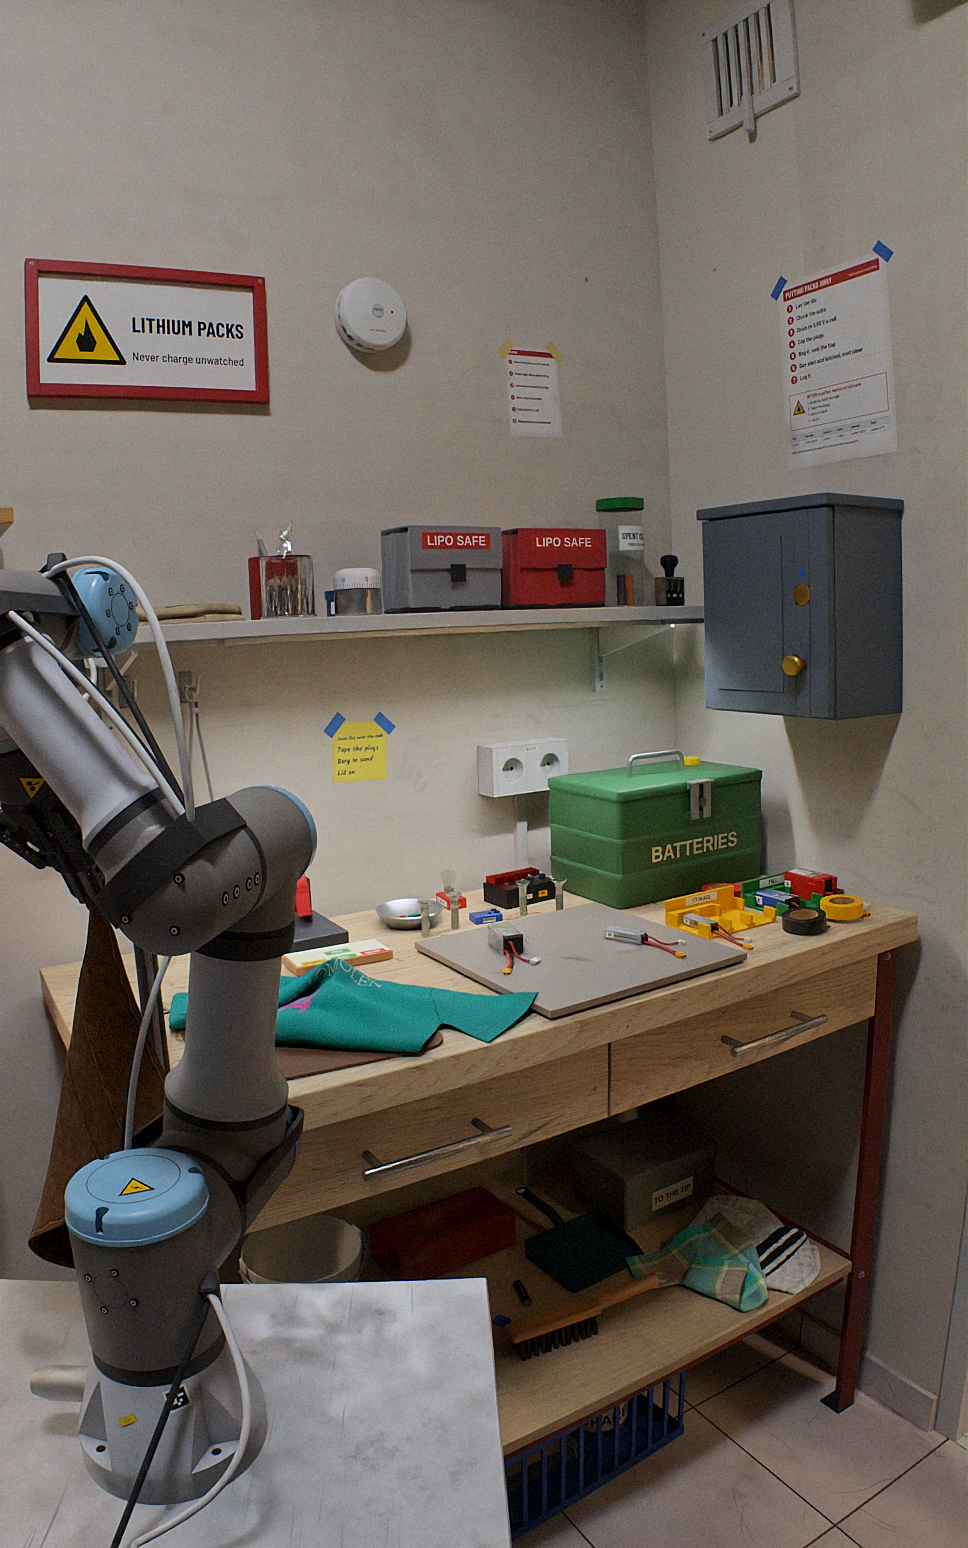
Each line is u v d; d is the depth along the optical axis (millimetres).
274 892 657
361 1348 720
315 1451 615
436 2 1451
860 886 1499
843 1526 1263
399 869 1579
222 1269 1492
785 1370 1598
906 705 1396
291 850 665
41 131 1196
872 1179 1434
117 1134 822
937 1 1174
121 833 563
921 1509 1275
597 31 1606
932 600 1338
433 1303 773
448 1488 581
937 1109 1399
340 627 1253
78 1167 836
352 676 1507
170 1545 536
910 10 1210
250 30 1314
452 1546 535
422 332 1505
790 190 1444
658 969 1183
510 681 1647
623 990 1123
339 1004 1052
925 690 1365
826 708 1323
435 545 1358
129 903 558
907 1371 1462
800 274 1455
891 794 1434
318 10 1359
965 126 1176
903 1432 1424
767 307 1523
